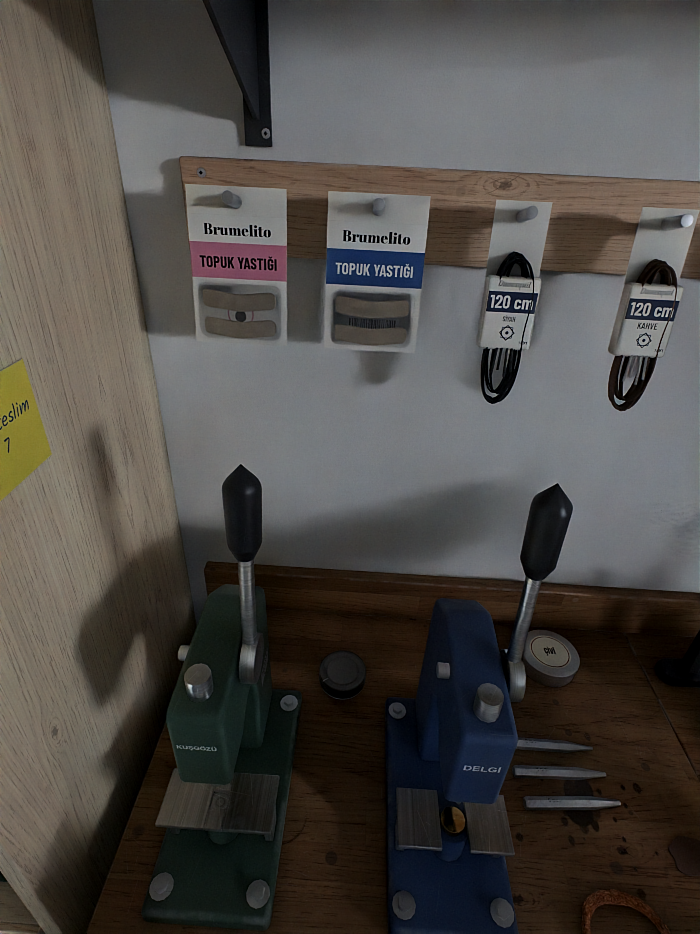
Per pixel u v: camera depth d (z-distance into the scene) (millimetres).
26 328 355
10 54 324
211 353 565
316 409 595
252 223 436
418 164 462
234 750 408
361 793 532
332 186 458
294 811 515
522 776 549
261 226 437
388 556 706
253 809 452
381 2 406
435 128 448
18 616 365
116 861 473
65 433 410
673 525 656
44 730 405
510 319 446
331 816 513
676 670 658
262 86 433
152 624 614
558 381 563
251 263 450
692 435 589
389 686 641
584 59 418
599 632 729
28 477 367
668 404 571
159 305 540
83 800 474
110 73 438
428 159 460
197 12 415
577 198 454
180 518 689
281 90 439
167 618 664
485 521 667
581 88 428
